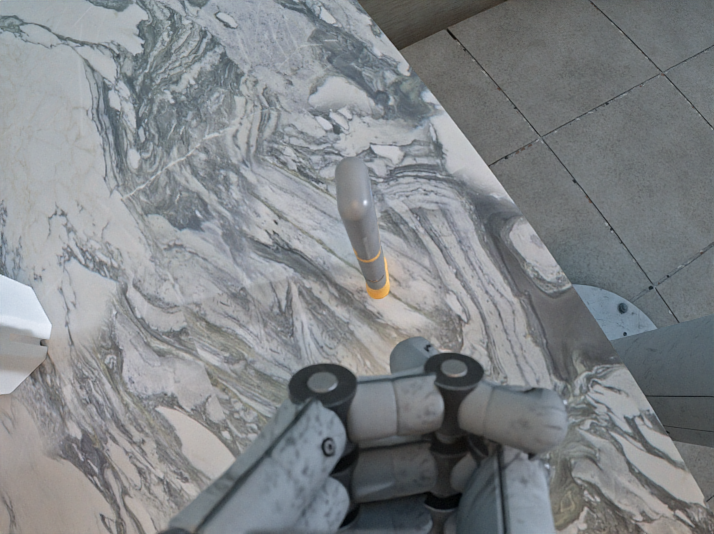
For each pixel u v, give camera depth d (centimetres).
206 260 29.9
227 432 26.4
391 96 32.1
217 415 26.8
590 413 24.2
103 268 30.8
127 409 27.5
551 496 23.2
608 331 84.2
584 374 24.9
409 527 9.8
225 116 33.4
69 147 34.6
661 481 22.6
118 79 36.2
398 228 29.0
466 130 116.8
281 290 28.7
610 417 24.0
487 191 29.0
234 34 35.9
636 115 112.5
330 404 7.9
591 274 101.7
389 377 9.0
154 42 37.0
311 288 28.5
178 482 25.8
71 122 35.4
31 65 38.6
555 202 108.0
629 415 23.9
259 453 7.0
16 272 31.7
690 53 116.6
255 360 27.5
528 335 26.0
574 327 25.8
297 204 30.4
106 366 28.6
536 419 7.7
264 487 6.2
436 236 28.5
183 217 31.2
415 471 9.0
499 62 122.3
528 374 25.3
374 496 9.0
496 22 126.9
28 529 25.8
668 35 119.3
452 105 119.6
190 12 37.6
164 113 34.3
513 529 6.9
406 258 28.3
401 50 127.4
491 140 115.1
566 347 25.5
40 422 27.9
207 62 35.3
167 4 38.4
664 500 22.2
